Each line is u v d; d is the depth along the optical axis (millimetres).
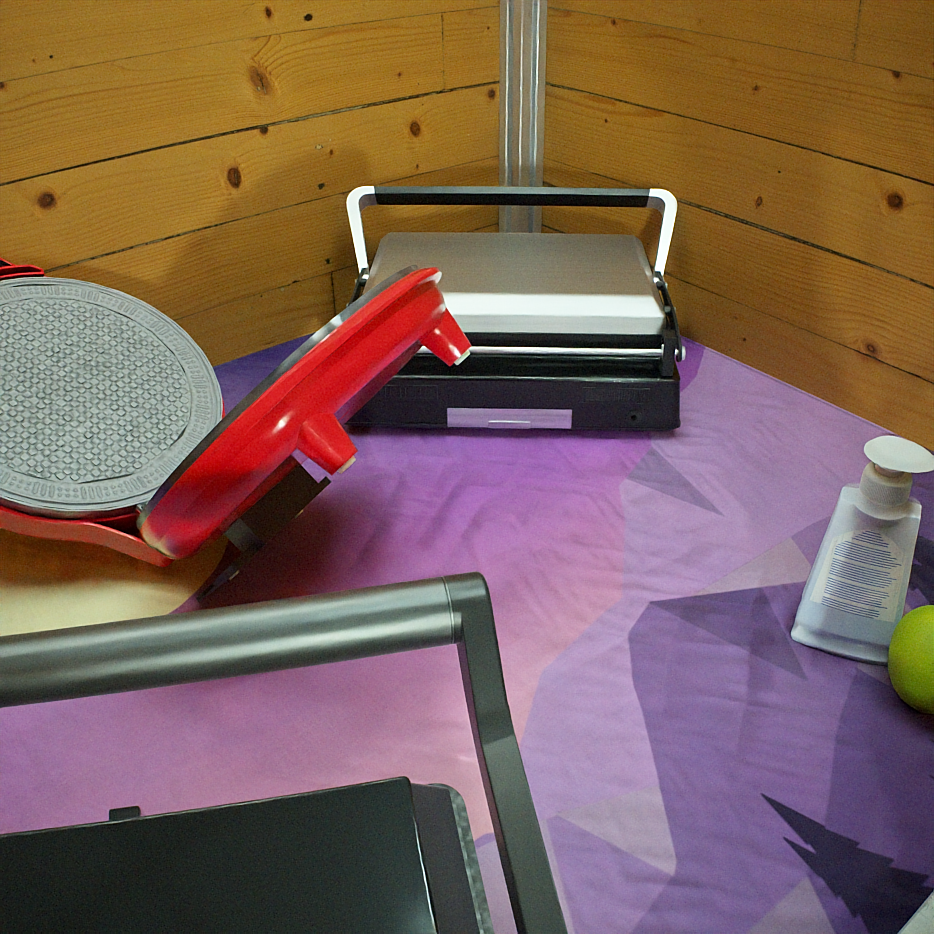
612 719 615
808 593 650
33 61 776
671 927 489
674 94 973
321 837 346
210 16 862
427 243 1001
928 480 841
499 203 1033
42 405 724
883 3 763
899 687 598
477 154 1142
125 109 848
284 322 1066
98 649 378
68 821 542
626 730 607
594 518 798
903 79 775
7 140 791
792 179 901
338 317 539
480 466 864
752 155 927
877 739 594
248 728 608
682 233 1034
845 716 611
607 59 1025
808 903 497
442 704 627
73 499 682
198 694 632
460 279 919
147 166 886
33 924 315
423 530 785
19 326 765
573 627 688
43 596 713
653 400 876
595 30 1023
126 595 716
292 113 962
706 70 931
